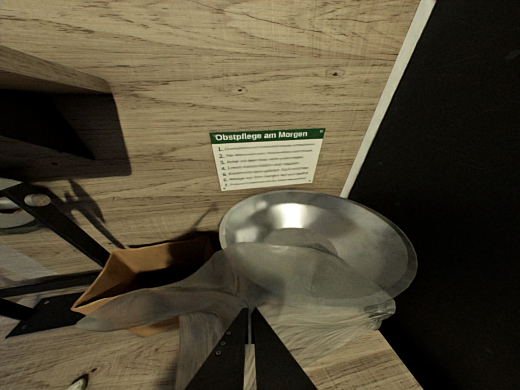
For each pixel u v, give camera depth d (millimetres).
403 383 306
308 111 278
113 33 185
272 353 78
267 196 359
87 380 319
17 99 175
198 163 304
